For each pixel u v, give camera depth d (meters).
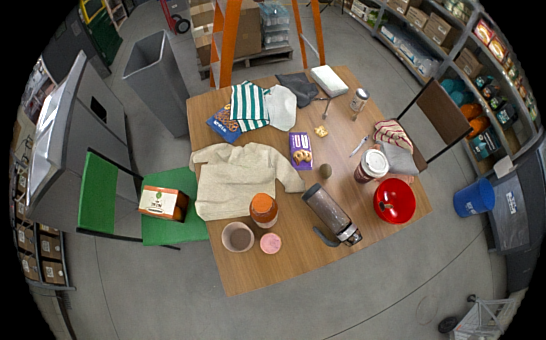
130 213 1.317
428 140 1.610
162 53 0.883
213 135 0.700
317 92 0.771
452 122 0.747
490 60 0.990
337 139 0.703
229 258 0.557
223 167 0.630
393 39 1.934
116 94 1.783
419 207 0.619
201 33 1.557
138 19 2.690
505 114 0.896
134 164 1.462
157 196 0.779
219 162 0.660
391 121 0.699
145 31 2.362
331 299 1.157
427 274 1.191
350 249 0.572
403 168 0.599
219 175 0.632
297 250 0.570
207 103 0.754
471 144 1.460
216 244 0.570
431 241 1.281
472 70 1.089
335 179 0.649
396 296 1.148
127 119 1.635
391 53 2.103
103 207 0.614
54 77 1.205
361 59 1.982
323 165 0.619
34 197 0.471
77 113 0.743
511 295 0.827
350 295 1.164
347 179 0.650
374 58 2.014
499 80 0.999
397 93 1.806
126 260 1.189
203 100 0.760
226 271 0.544
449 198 1.407
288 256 0.564
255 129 0.694
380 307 1.126
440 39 1.272
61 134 0.583
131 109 1.681
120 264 1.174
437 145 1.596
